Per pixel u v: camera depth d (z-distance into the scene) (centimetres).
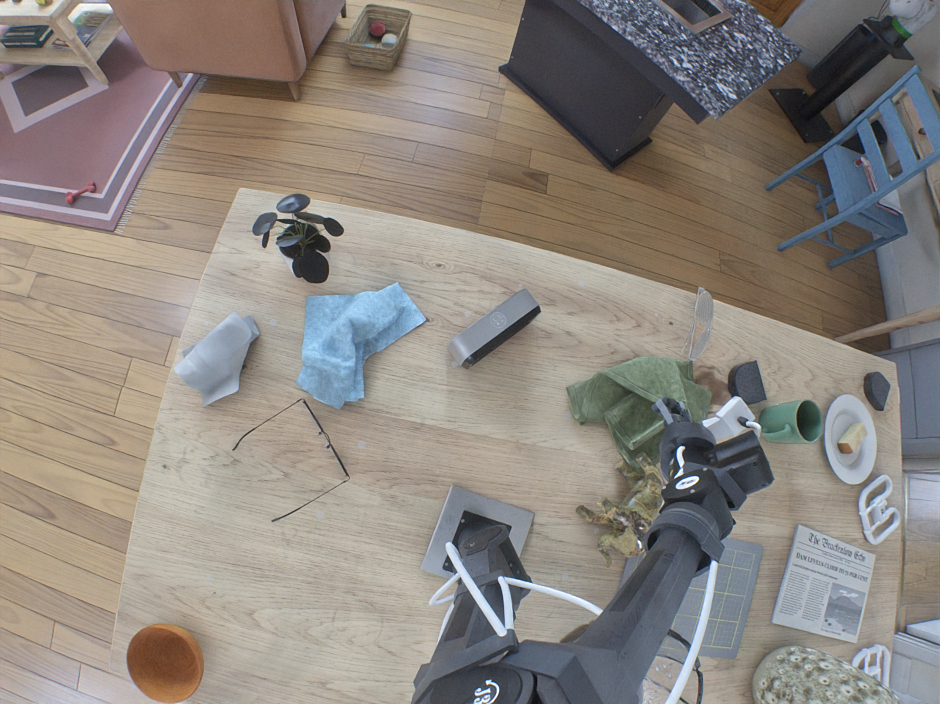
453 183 158.5
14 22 113.2
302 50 136.7
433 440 60.4
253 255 63.4
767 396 69.9
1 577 99.4
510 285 67.8
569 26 135.0
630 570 58.7
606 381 64.5
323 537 54.9
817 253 181.3
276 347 60.5
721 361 70.1
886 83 185.2
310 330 61.3
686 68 96.6
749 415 43.2
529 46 156.7
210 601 50.0
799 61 230.5
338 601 52.8
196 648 44.2
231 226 64.1
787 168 194.1
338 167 154.0
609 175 170.4
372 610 53.1
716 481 32.5
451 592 55.2
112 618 103.8
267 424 57.6
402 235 67.5
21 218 130.9
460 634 27.6
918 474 159.3
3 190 131.8
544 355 65.7
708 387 68.3
